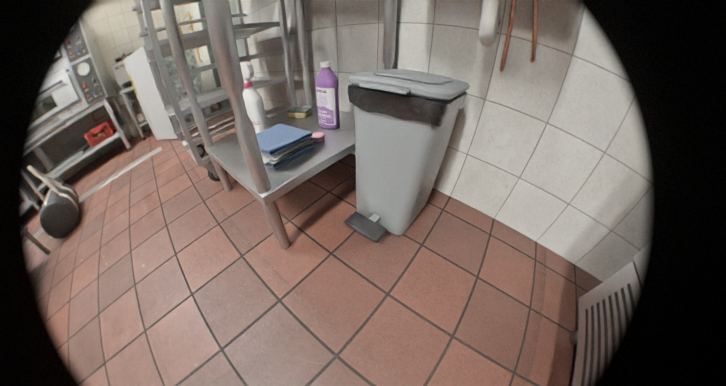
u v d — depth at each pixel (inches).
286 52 30.55
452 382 11.54
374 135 17.46
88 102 35.69
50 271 16.18
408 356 13.89
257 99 22.67
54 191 21.50
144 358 11.94
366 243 23.38
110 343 11.85
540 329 12.74
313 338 15.63
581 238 15.29
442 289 18.30
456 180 26.74
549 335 11.94
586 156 12.01
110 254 21.22
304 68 31.60
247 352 14.36
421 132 14.10
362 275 20.32
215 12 7.20
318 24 26.14
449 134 18.95
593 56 7.17
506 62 14.07
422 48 19.48
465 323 15.28
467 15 13.69
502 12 11.16
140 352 12.27
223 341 14.88
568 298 14.01
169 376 11.34
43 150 34.05
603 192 11.53
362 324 16.48
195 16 49.72
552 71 11.08
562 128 13.04
